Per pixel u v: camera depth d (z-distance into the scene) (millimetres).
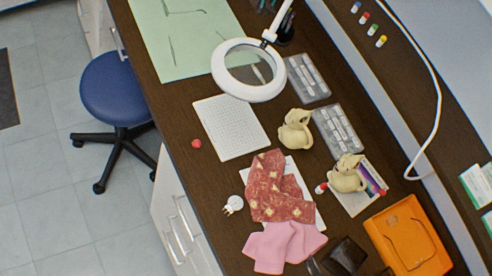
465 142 983
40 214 1816
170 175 1348
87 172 1982
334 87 1437
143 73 1260
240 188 1165
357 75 1381
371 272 1143
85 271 1757
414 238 1229
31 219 1791
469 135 1000
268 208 1135
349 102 1423
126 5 1373
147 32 1335
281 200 1145
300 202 1158
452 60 1030
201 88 1289
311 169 1255
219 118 1245
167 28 1364
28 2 2369
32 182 1875
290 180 1212
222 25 1433
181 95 1258
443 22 1018
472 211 885
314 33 1483
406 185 1287
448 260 1176
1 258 1654
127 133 1994
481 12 901
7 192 1812
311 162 1266
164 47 1323
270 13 1531
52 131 2028
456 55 1013
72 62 2251
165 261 1884
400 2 1126
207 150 1194
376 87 1318
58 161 1965
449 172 920
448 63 1045
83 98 1547
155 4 1403
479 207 882
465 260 1150
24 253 1705
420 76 1049
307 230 1145
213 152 1196
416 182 1245
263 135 1257
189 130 1209
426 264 1195
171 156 1170
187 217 1313
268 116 1305
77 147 2013
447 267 1183
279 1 1578
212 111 1251
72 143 1987
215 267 1206
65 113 2095
